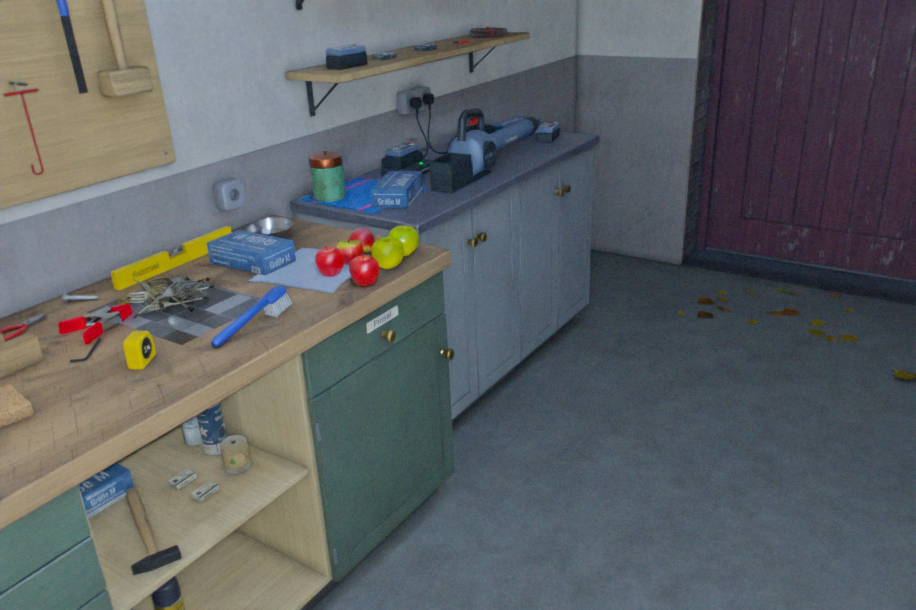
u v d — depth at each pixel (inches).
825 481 102.67
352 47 100.89
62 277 81.13
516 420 118.66
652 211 170.64
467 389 114.37
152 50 83.77
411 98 119.90
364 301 77.28
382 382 84.19
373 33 112.99
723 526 95.69
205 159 93.02
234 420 83.40
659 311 150.87
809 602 84.54
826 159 158.92
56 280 80.66
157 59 85.33
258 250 83.41
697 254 176.75
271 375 76.65
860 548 91.51
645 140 165.66
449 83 130.82
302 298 77.77
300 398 75.37
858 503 98.56
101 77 78.62
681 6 151.95
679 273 167.33
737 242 174.94
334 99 108.99
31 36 73.39
